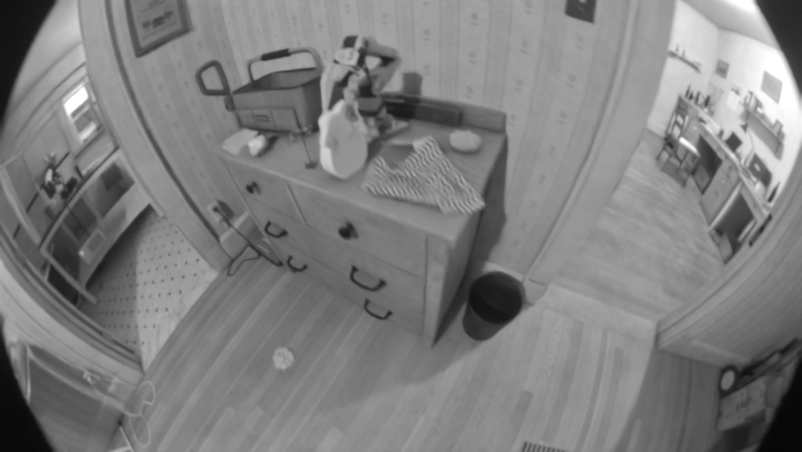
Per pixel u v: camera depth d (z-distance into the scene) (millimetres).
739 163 782
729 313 393
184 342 978
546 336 988
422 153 522
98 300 1057
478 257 1088
